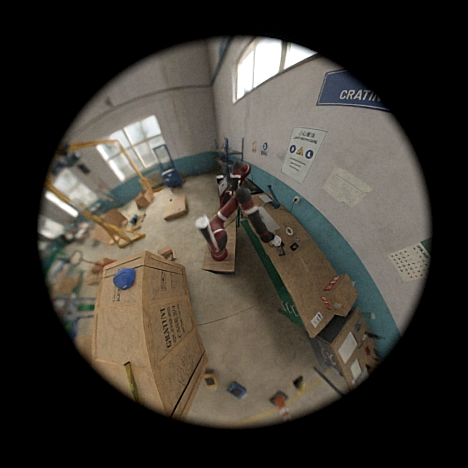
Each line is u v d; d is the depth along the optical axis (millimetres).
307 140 578
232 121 1569
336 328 429
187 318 907
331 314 477
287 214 1276
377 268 295
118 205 3165
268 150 1167
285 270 812
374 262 324
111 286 470
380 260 276
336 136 333
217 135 3031
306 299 619
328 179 595
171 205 2514
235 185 814
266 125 899
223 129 2243
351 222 506
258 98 659
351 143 267
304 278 742
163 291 780
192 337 748
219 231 705
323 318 477
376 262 307
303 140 615
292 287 707
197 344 729
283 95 415
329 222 741
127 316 360
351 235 526
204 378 455
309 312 543
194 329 868
